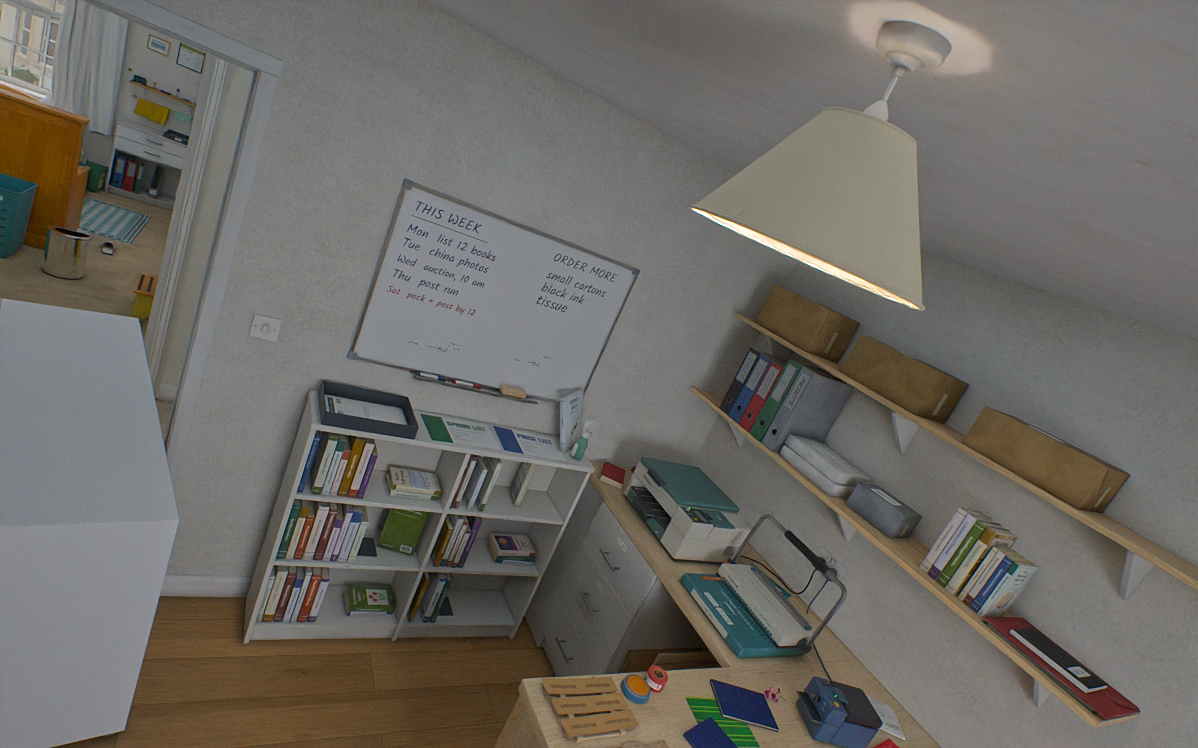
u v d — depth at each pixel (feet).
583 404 9.520
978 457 6.345
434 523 8.409
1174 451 5.745
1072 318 6.657
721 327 10.000
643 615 8.146
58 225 14.561
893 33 2.345
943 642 7.040
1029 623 6.321
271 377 7.407
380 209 7.097
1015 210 4.216
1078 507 5.650
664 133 8.134
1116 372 6.236
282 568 7.747
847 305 9.079
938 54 2.330
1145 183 2.800
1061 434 6.516
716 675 6.346
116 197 21.454
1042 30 1.976
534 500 9.448
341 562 7.969
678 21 3.466
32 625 5.273
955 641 6.939
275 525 7.661
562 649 9.029
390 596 9.004
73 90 20.348
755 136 5.672
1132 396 6.089
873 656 7.670
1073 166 2.981
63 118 14.673
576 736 4.875
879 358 7.584
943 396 7.187
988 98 2.654
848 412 8.688
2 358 6.641
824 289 9.489
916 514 7.312
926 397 7.045
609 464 9.973
